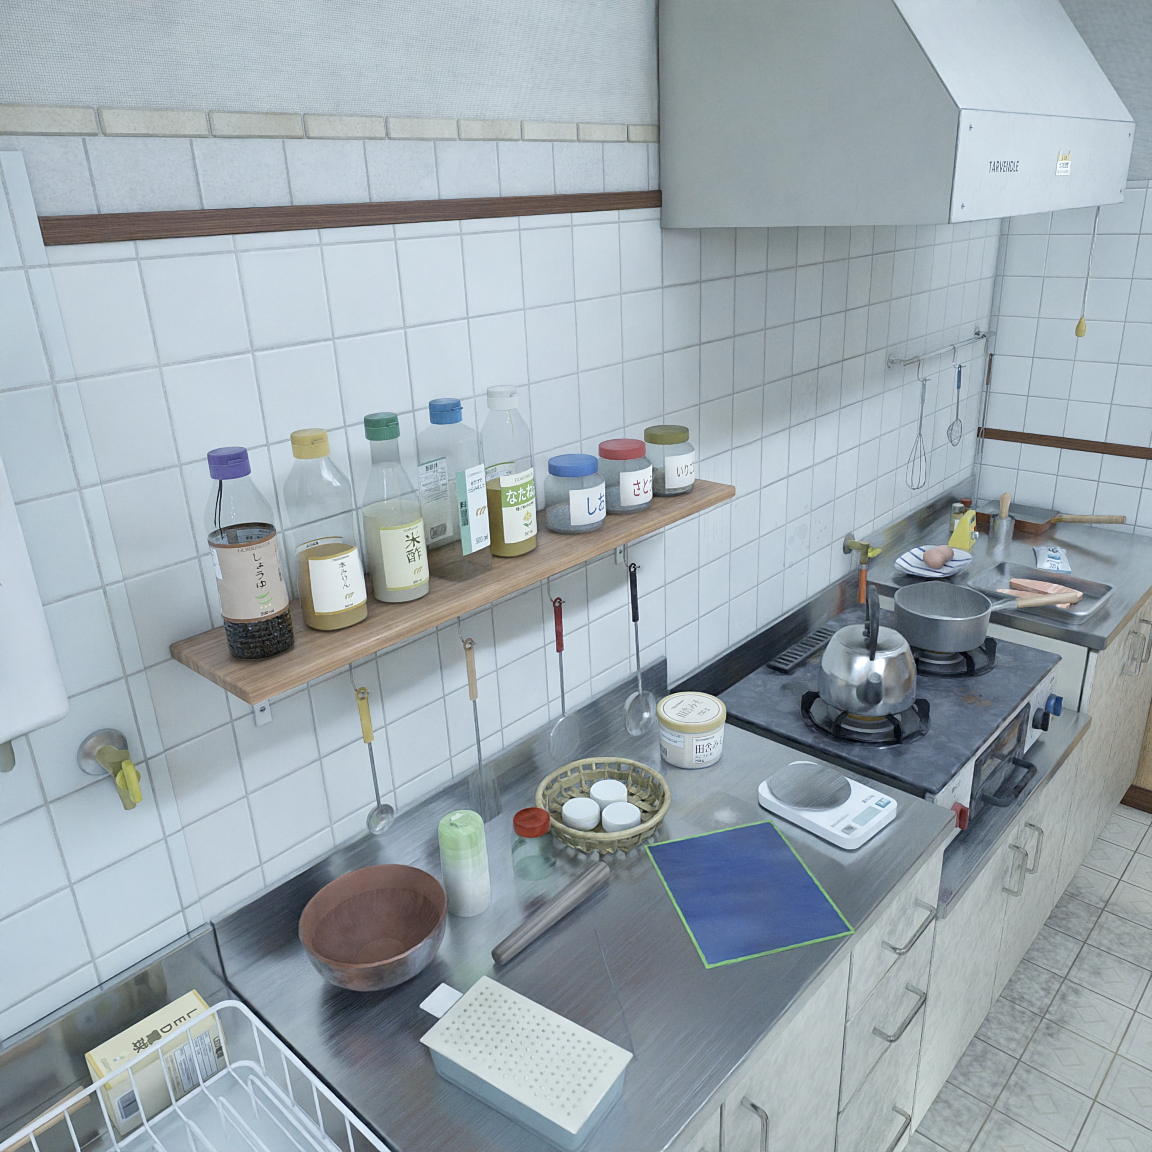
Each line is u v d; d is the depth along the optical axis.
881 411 2.305
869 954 1.372
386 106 1.140
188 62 0.963
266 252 1.062
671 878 1.376
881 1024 1.490
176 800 1.130
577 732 1.576
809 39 1.295
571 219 1.398
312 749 1.262
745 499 1.931
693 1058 1.091
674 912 1.313
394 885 1.304
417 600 1.167
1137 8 2.264
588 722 1.686
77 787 1.036
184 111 0.967
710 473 1.816
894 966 1.474
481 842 1.296
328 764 1.288
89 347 0.948
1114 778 2.553
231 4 0.982
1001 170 1.324
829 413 2.113
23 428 0.918
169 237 0.978
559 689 1.621
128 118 0.930
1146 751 2.768
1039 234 2.546
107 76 0.912
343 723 1.291
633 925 1.293
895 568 2.445
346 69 1.091
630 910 1.320
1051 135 1.434
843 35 1.263
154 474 1.024
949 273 2.419
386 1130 1.022
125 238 0.946
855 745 1.684
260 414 1.100
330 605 1.076
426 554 1.170
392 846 1.396
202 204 1.005
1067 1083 1.985
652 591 1.760
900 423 2.401
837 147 1.313
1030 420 2.704
